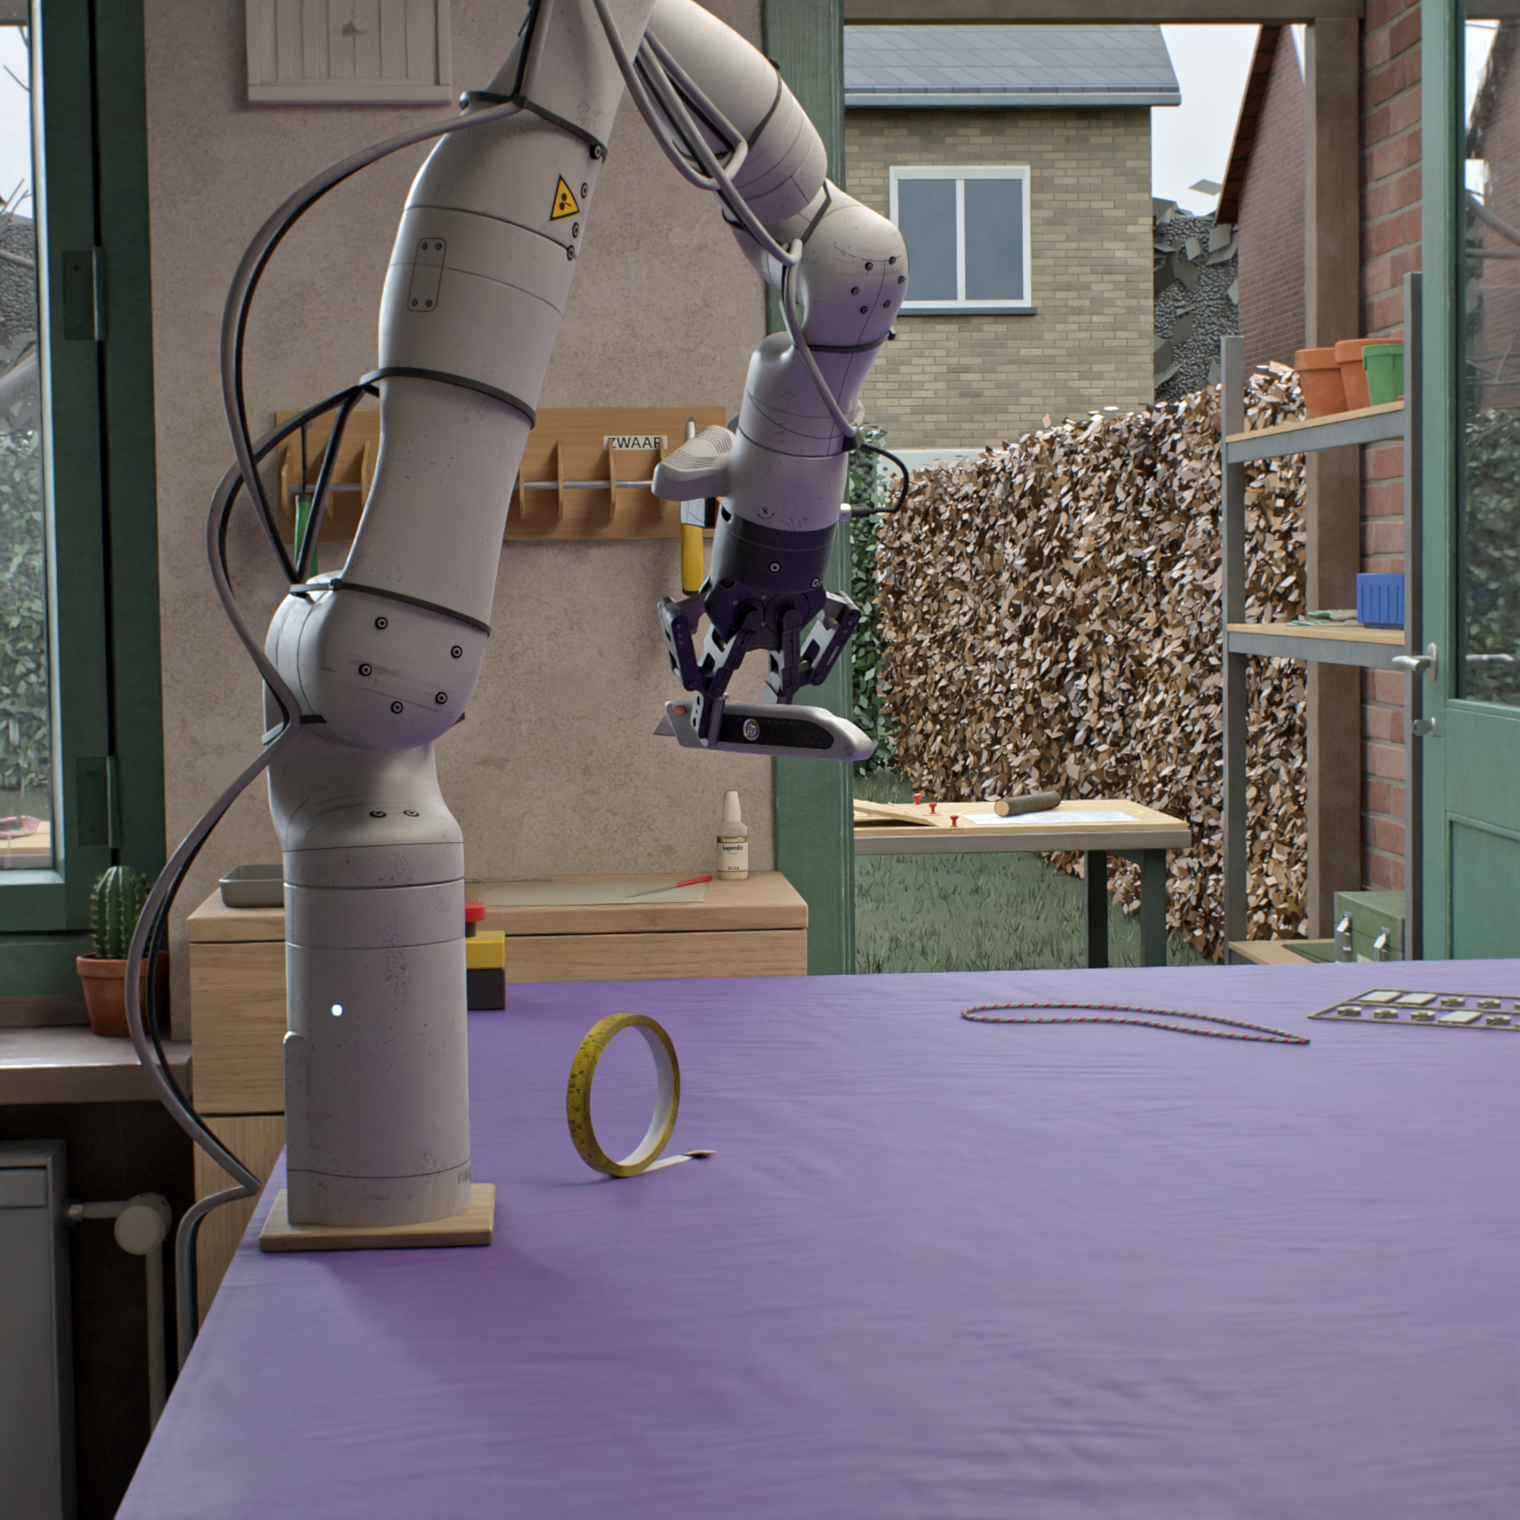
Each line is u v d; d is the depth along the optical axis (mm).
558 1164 1721
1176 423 9660
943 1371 1264
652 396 2874
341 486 2770
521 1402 1226
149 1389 2891
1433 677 4135
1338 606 6184
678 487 1868
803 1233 1532
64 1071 2737
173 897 1485
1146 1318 1348
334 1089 1519
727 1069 2041
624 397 2872
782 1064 2059
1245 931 5524
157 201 2829
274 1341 1330
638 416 2862
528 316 1522
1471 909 4006
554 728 2886
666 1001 2370
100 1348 2885
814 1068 2040
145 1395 2891
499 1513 1081
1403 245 5898
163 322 2836
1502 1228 1520
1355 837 6216
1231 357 5459
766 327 2878
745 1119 1854
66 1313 2844
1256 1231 1521
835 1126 1826
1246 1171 1672
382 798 1550
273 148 2834
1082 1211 1575
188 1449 1167
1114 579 10451
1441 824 4120
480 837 2887
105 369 2966
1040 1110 1870
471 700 2878
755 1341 1318
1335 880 6218
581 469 2861
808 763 2892
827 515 1871
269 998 2584
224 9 2823
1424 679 4197
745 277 2874
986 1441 1162
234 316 1457
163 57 2822
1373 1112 1846
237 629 1492
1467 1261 1449
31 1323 2788
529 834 2890
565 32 1521
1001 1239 1512
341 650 1485
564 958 2601
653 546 2883
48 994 2975
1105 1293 1396
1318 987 2395
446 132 1490
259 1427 1196
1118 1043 2128
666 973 2608
